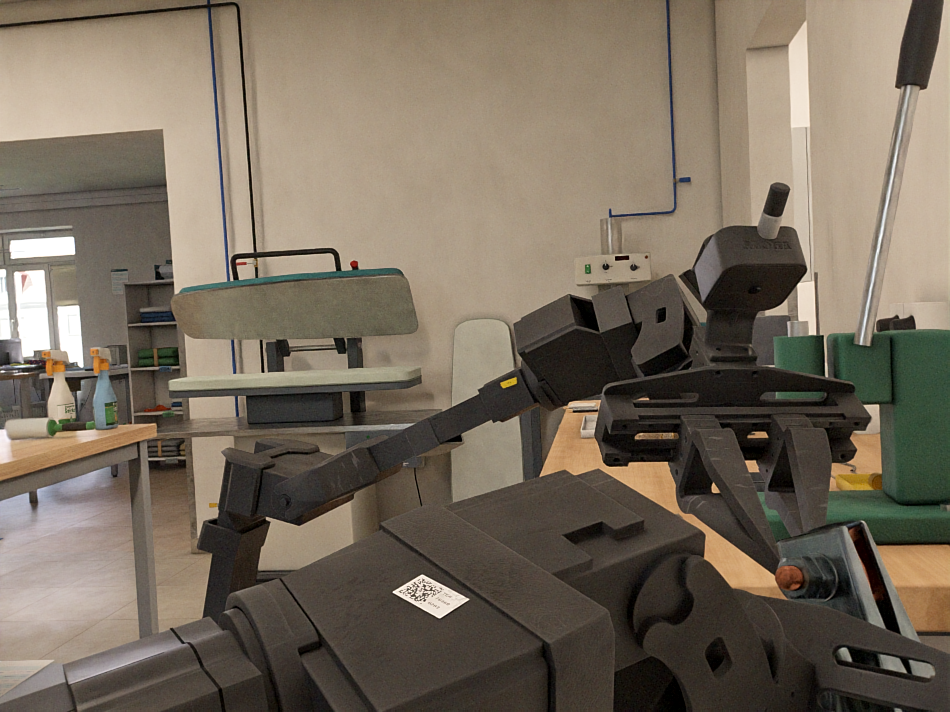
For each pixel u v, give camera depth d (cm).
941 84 147.9
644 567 23.5
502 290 439.9
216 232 459.4
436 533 23.5
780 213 47.6
